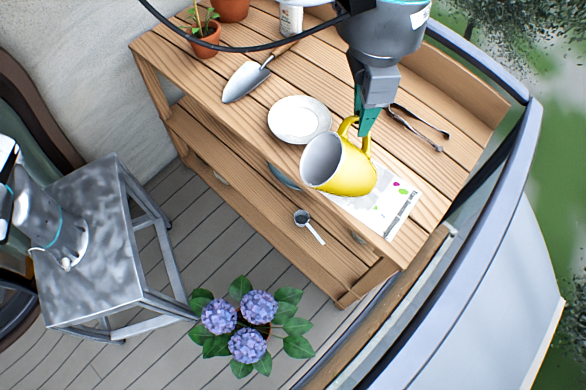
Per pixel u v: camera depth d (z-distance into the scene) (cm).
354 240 92.9
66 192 78.4
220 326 83.0
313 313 117.2
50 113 74.7
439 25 62.7
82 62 76.0
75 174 81.1
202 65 75.1
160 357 108.3
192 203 137.5
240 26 82.5
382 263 58.7
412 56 71.1
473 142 65.2
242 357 81.3
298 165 62.1
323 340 112.6
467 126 67.2
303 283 122.4
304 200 98.6
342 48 77.8
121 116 105.9
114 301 65.8
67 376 96.5
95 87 87.7
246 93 69.2
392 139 65.0
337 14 29.9
